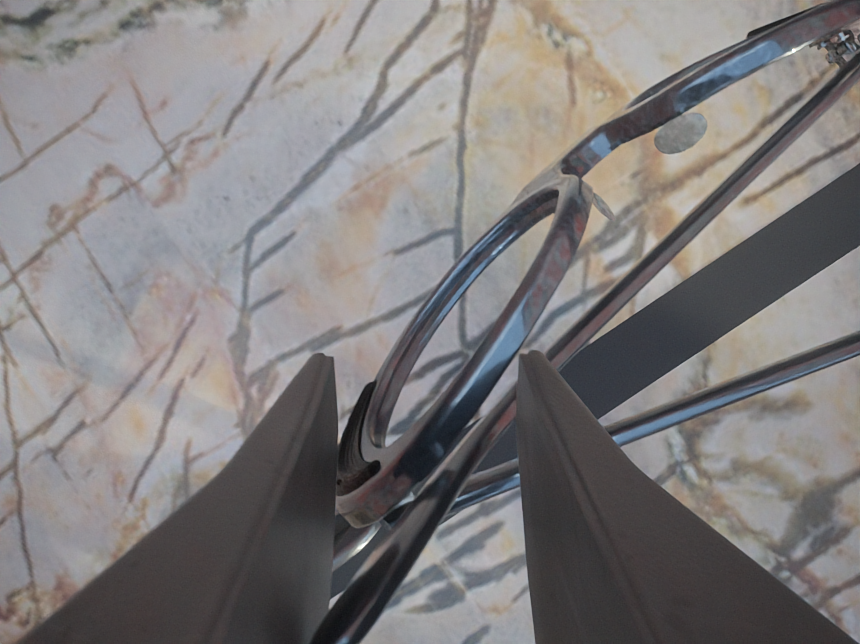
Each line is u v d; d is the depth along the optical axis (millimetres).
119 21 223
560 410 76
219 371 236
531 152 232
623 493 62
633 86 231
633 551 55
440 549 245
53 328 232
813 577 251
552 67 229
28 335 232
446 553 245
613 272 237
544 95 230
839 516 249
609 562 55
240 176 229
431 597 247
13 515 238
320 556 81
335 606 76
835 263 240
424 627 248
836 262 240
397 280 235
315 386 83
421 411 240
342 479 105
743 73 105
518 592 248
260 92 227
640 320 239
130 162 227
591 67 230
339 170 230
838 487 248
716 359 242
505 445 242
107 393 235
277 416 76
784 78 233
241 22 224
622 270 237
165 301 232
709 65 106
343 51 226
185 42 224
